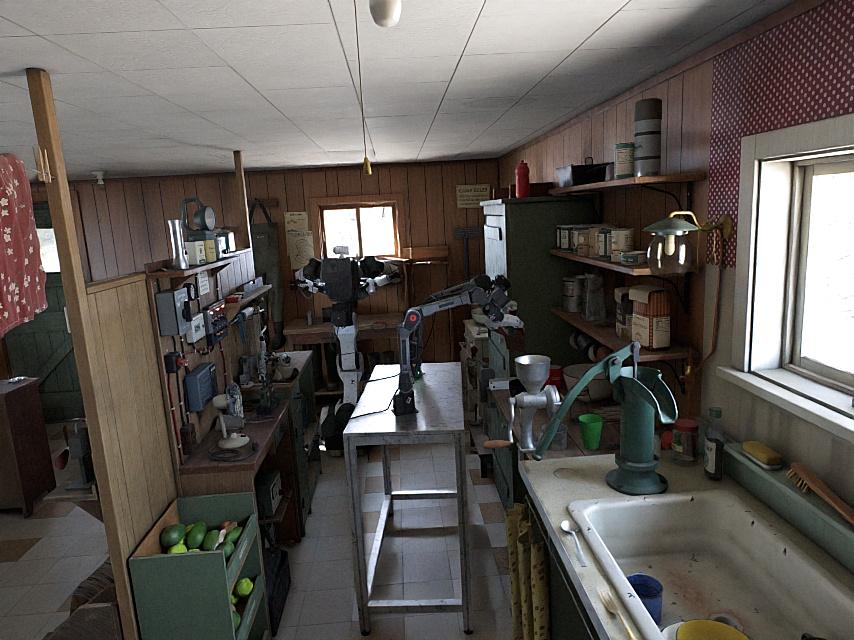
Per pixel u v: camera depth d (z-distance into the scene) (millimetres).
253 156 3842
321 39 1397
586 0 1232
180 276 2062
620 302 2042
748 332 1572
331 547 3025
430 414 2359
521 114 2719
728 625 1209
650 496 1568
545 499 1610
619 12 1323
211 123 2482
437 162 5009
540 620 1643
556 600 1664
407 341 2341
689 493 1572
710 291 1765
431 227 5121
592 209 2740
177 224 2146
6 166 1132
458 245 5163
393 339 5289
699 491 1580
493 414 3484
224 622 1842
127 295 1914
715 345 1756
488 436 3945
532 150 3842
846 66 1191
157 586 1807
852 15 1168
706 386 1824
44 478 3700
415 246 5144
